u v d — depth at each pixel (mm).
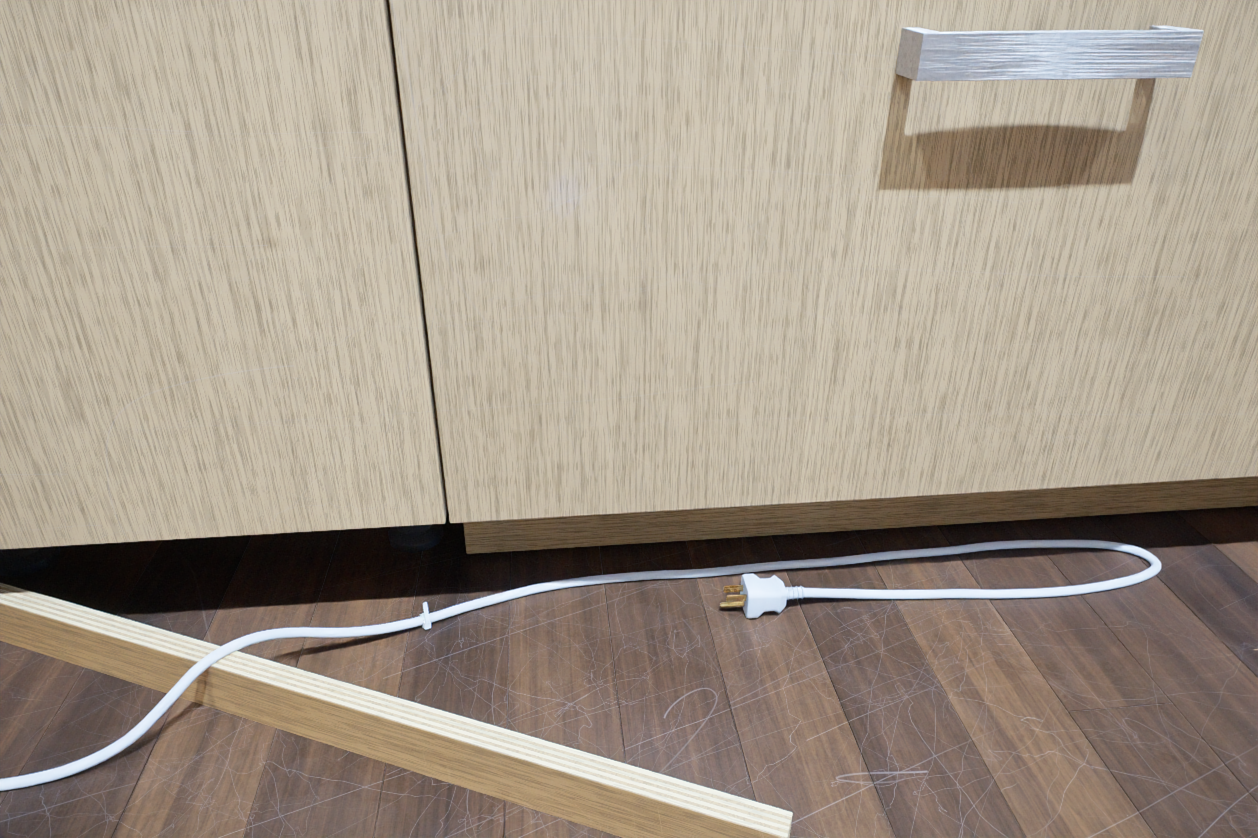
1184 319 669
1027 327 659
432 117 546
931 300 640
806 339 644
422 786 598
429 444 653
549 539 821
